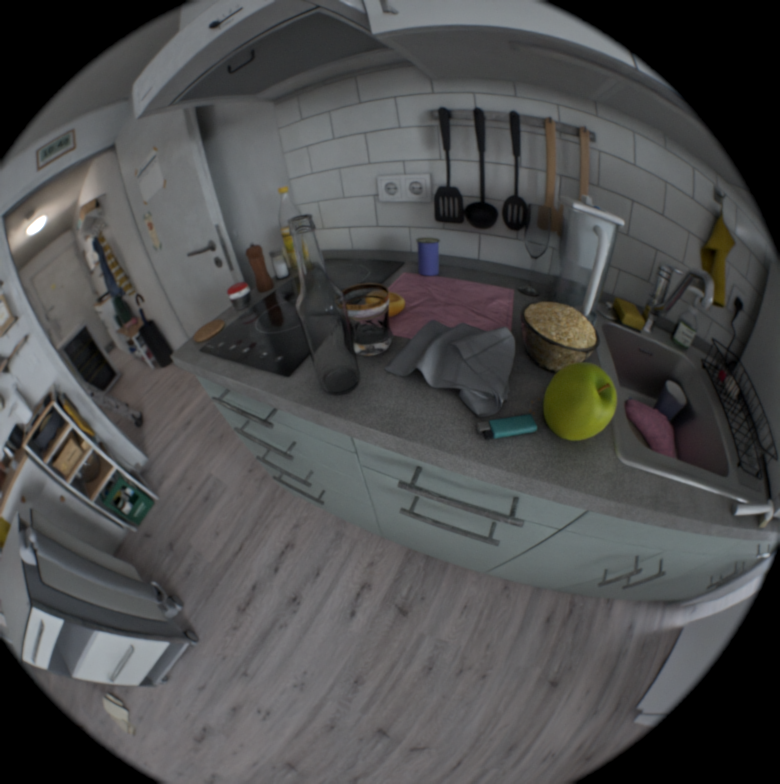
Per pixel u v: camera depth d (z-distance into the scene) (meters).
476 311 0.500
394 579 0.937
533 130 0.315
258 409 0.569
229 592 0.921
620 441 0.258
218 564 1.016
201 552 1.057
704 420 0.256
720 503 0.124
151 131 0.463
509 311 0.492
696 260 0.239
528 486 0.272
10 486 0.363
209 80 0.195
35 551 0.231
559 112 0.238
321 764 0.307
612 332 0.450
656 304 0.348
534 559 0.503
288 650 0.744
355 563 1.003
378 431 0.337
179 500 1.269
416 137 0.459
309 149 0.576
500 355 0.365
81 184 0.949
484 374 0.350
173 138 0.497
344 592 0.919
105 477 0.934
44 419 0.656
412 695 0.575
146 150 0.548
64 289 2.195
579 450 0.270
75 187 0.896
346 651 0.740
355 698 0.585
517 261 0.594
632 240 0.360
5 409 0.462
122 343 2.475
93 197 1.106
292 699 0.575
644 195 0.255
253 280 1.126
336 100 0.424
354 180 0.619
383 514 0.697
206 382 0.633
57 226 1.311
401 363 0.409
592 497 0.229
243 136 0.583
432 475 0.417
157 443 1.591
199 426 1.653
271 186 0.728
